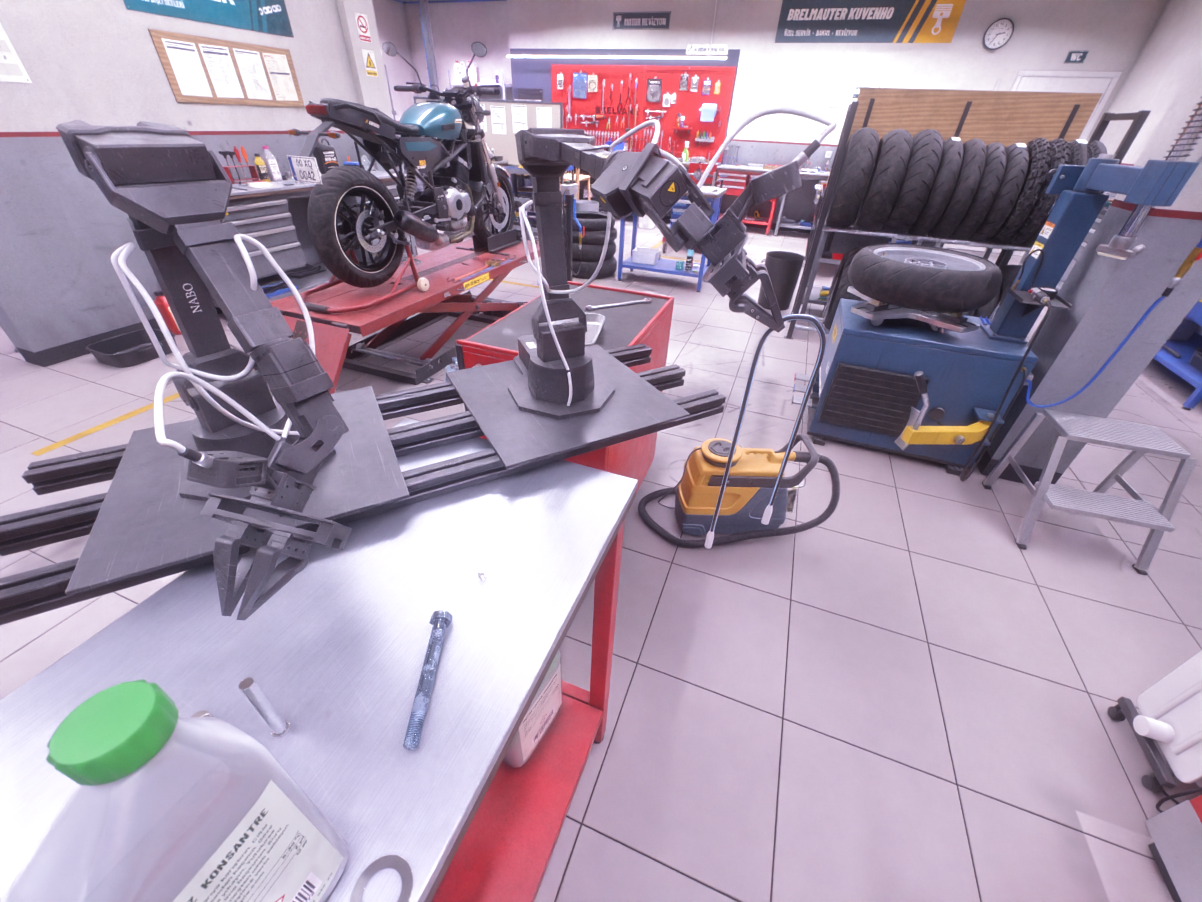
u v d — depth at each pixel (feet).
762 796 3.968
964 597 5.759
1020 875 3.610
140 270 10.722
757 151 24.066
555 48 24.840
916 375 6.315
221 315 12.361
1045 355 6.916
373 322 8.082
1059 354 6.604
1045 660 5.105
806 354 11.742
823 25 20.768
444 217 10.032
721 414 9.158
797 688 4.745
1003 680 4.899
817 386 9.651
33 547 2.105
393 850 1.303
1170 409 10.062
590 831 3.729
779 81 22.309
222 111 11.455
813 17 20.748
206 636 1.801
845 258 11.917
